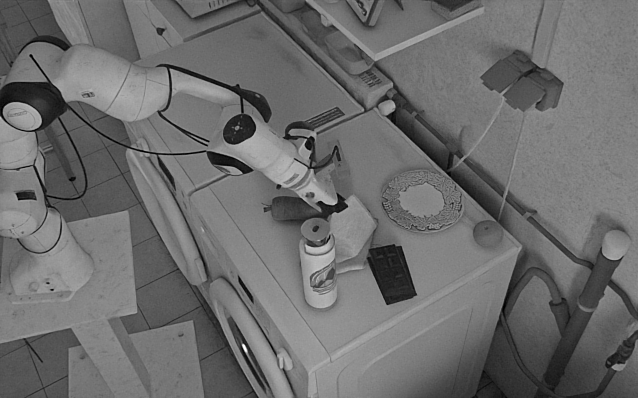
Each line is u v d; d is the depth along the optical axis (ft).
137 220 9.360
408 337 5.366
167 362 7.888
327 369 4.915
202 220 5.814
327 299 4.932
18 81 4.067
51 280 5.578
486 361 7.494
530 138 5.114
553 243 5.240
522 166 5.354
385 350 5.291
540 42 4.497
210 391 7.676
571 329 5.380
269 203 5.767
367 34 4.679
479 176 5.729
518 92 4.584
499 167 5.633
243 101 4.628
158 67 4.406
